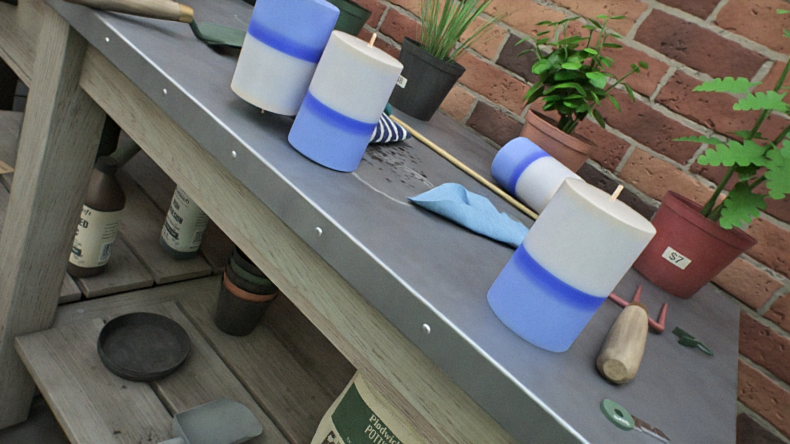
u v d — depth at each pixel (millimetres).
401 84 869
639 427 345
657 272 676
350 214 429
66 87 685
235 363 1017
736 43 802
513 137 1012
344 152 490
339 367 1145
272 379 1026
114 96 646
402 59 864
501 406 337
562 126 793
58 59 667
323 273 475
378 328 444
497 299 396
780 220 790
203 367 974
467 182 688
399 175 576
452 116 1082
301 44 482
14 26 778
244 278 1006
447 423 413
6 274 815
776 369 809
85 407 806
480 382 344
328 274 471
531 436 327
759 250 807
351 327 461
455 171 708
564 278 361
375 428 777
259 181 448
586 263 354
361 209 448
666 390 420
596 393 363
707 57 824
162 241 1211
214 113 481
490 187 705
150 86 526
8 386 911
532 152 700
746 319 824
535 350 376
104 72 654
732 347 602
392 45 1150
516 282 383
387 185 532
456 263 443
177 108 504
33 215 756
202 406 854
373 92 468
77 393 820
